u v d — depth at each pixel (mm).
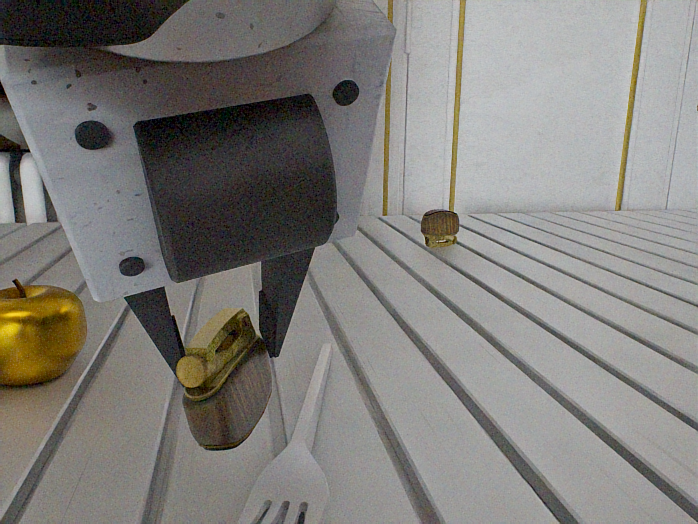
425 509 257
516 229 903
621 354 412
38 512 239
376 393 348
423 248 781
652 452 288
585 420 328
